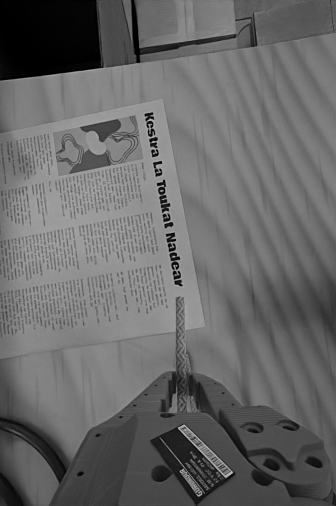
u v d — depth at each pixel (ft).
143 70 0.745
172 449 0.189
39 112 0.758
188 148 0.713
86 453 0.221
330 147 0.683
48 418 0.673
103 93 0.748
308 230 0.667
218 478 0.164
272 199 0.682
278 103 0.706
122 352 0.674
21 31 1.945
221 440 0.198
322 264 0.657
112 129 0.732
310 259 0.660
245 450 0.191
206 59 0.734
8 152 0.750
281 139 0.695
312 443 0.195
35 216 0.725
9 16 1.842
